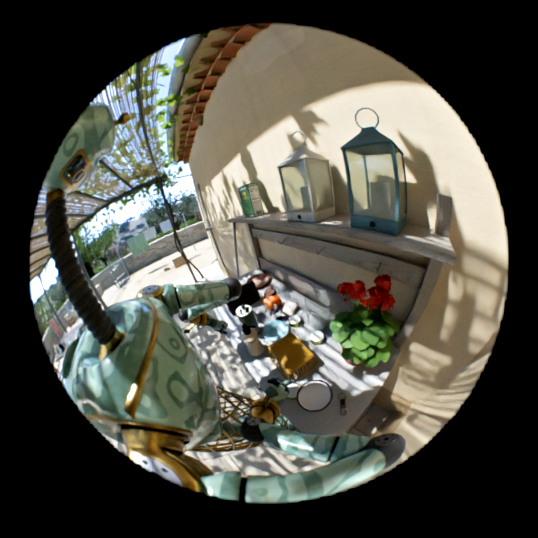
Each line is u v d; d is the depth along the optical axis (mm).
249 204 736
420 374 280
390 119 158
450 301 191
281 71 240
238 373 1177
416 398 258
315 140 393
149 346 109
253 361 510
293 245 732
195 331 1778
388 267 361
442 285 218
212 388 173
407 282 313
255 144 645
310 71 183
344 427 200
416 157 170
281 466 286
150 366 92
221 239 2131
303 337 571
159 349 118
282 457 374
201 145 1324
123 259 5009
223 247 2228
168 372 106
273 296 756
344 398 294
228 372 1194
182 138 1435
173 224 2454
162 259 6021
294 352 440
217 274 3247
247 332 478
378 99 135
